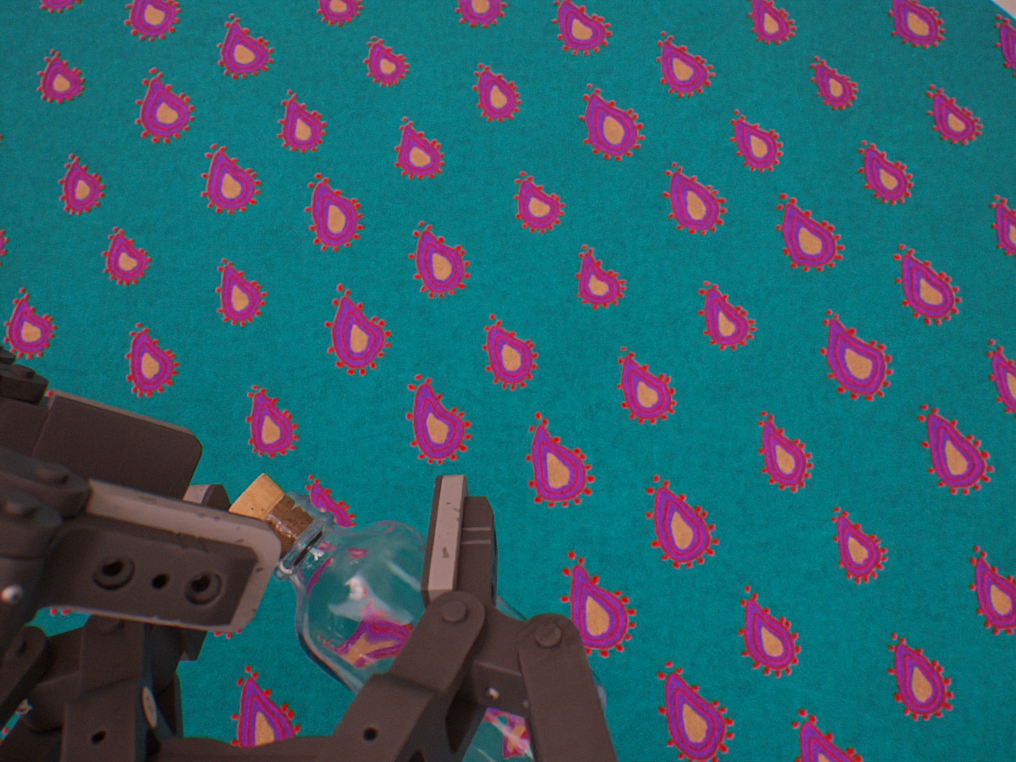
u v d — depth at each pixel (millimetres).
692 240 417
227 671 364
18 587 111
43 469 129
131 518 142
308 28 458
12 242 425
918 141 431
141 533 139
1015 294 406
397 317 409
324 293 413
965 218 418
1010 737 350
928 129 433
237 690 362
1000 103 436
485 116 440
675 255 415
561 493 383
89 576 133
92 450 194
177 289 415
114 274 418
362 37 455
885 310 405
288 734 356
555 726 136
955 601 366
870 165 427
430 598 165
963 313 404
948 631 363
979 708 354
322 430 394
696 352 401
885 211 420
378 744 130
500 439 391
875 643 362
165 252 421
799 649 362
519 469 387
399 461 389
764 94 440
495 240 419
